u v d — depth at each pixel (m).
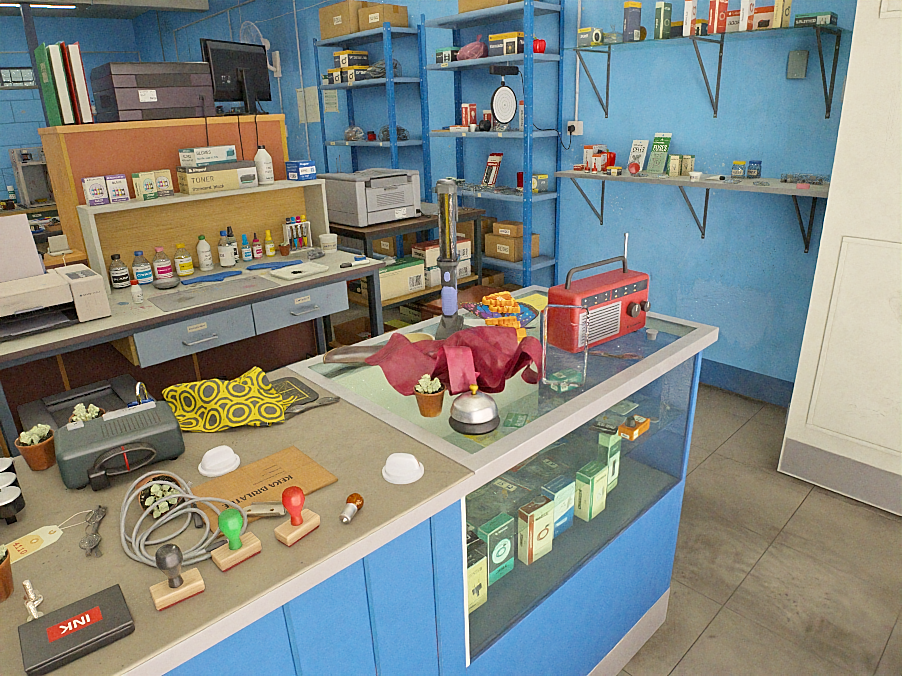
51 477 0.856
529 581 1.202
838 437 2.146
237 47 2.819
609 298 1.234
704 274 3.000
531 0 2.958
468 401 0.943
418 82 4.106
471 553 1.128
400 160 4.508
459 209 3.491
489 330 1.215
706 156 2.830
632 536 1.371
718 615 1.703
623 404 1.464
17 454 1.784
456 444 1.593
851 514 2.092
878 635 1.595
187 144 2.601
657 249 3.155
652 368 1.159
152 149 2.507
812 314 2.106
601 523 1.363
